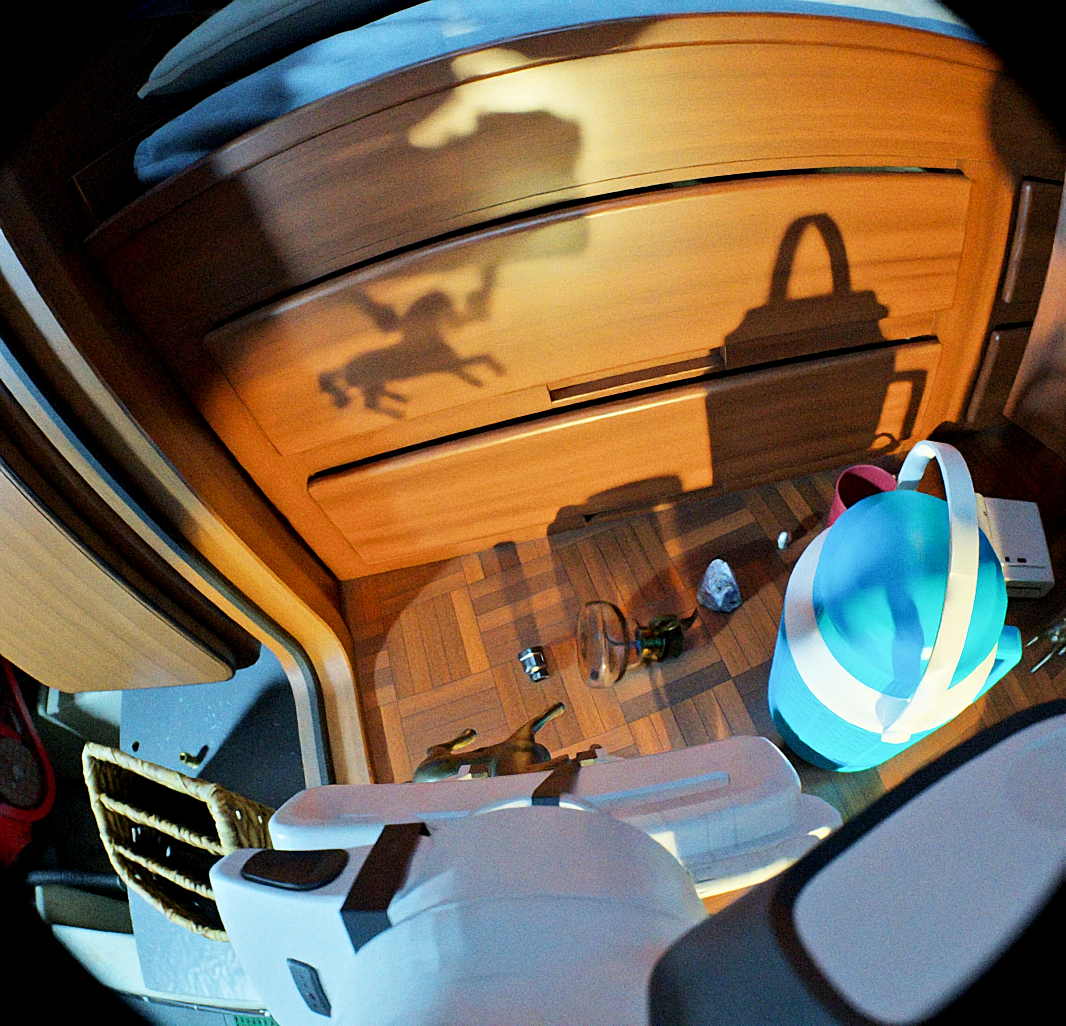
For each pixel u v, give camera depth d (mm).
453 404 540
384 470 598
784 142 373
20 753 806
